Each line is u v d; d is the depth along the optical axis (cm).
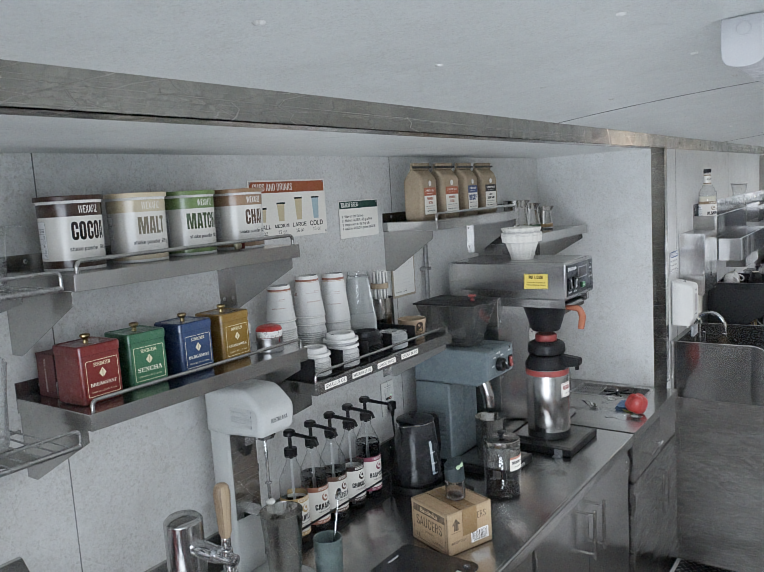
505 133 179.4
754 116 274.3
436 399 237.1
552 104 170.8
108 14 70.2
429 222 224.5
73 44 77.4
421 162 253.7
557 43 108.2
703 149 361.5
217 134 126.0
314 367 173.6
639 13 95.6
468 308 255.3
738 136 376.9
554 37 104.0
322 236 210.9
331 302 199.5
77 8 67.5
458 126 160.2
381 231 234.9
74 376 129.0
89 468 151.2
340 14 80.2
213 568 178.0
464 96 143.1
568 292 234.3
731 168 424.4
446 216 242.1
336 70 106.3
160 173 164.1
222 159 179.0
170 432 168.0
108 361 132.2
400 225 231.0
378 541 190.6
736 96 202.9
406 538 191.3
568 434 252.5
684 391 315.8
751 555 308.9
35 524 141.9
